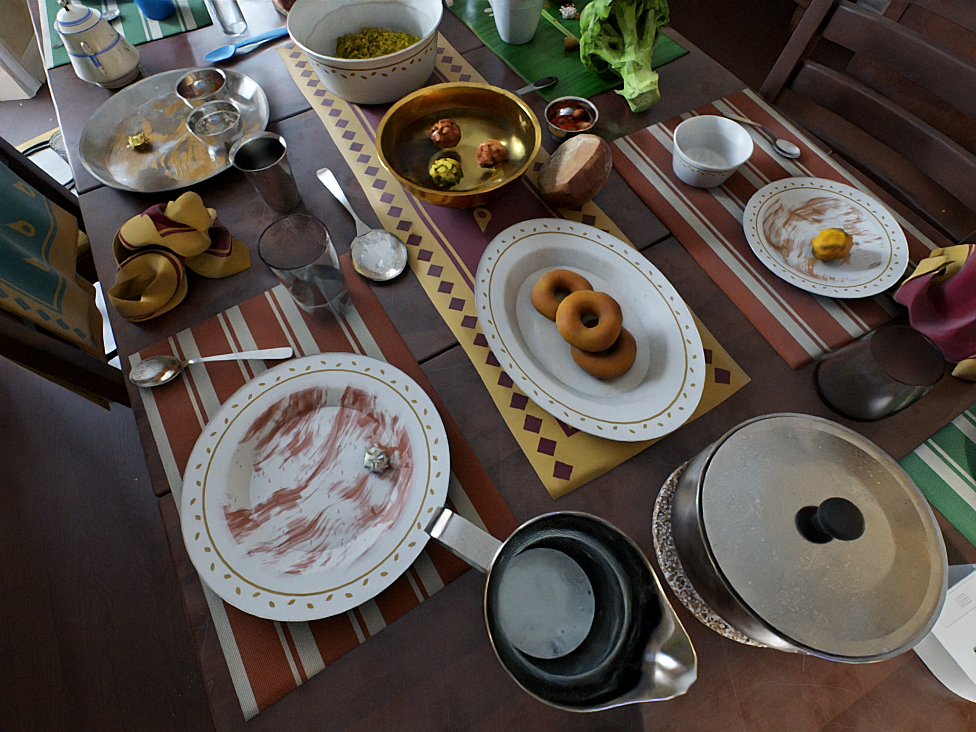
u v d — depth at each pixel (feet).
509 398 1.762
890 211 2.125
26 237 2.455
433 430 1.635
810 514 1.156
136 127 2.463
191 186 2.230
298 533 1.549
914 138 2.402
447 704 1.356
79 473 4.208
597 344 1.674
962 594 1.351
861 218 2.056
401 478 1.602
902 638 1.066
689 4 7.246
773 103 2.813
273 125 2.463
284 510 1.582
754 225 2.033
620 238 2.086
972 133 5.640
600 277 1.970
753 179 2.226
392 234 2.090
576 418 1.632
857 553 1.117
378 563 1.455
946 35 5.445
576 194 1.982
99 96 2.594
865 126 2.550
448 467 1.573
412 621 1.450
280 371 1.744
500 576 0.974
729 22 7.021
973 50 5.309
